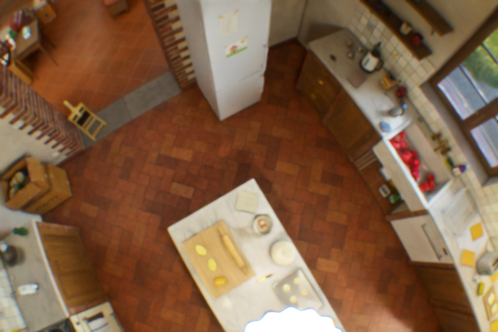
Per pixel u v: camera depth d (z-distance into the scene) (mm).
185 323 2492
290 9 2800
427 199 2029
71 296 1922
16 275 1752
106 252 2696
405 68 2046
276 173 2942
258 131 3082
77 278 2167
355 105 2278
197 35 1883
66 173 2949
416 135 2194
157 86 3278
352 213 2808
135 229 2772
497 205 1617
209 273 1792
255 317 1718
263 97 3212
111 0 3346
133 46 3502
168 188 2901
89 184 2916
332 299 2550
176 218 2808
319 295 1754
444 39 1489
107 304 2401
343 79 2256
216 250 1838
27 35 2778
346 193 2872
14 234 1858
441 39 1515
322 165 2964
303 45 3439
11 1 173
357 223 2775
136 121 3138
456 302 1913
